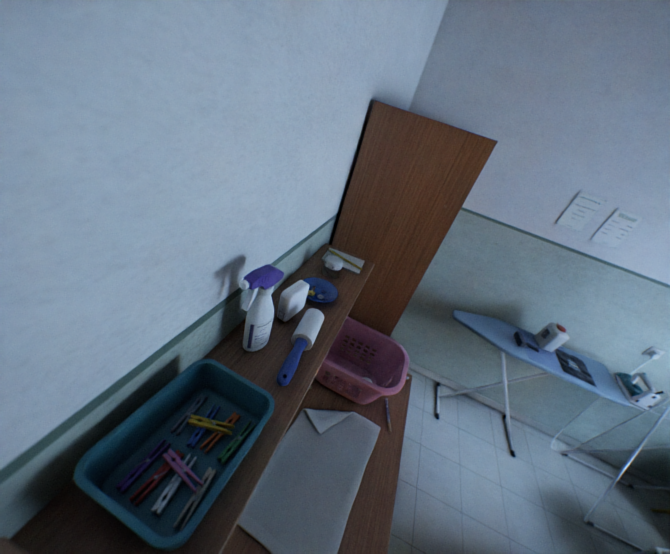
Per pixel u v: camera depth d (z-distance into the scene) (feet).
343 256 3.501
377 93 3.078
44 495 1.103
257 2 1.068
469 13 4.667
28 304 0.774
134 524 0.981
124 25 0.713
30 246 0.723
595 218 5.355
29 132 0.633
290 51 1.375
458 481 6.218
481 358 7.613
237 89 1.158
